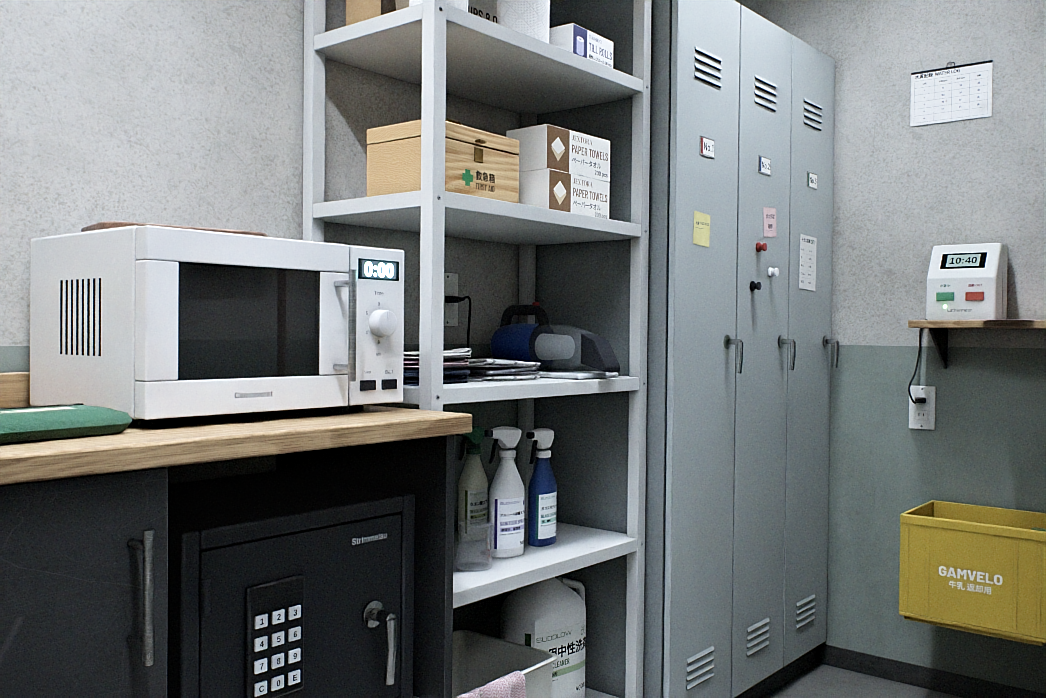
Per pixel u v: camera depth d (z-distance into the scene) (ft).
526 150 6.399
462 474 6.828
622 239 7.098
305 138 5.977
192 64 5.412
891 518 8.823
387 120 6.556
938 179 8.542
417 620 5.053
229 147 5.606
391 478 5.178
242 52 5.662
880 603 8.891
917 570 7.793
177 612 3.896
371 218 5.925
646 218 6.946
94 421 3.667
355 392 4.746
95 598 3.434
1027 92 8.078
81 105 4.929
